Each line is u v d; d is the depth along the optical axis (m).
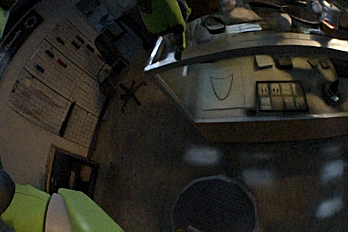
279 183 0.699
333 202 0.285
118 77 1.542
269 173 0.778
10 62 0.519
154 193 1.171
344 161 0.351
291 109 0.479
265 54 0.677
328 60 0.383
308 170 0.592
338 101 0.303
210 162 1.063
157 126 1.531
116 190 1.416
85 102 2.006
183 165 1.170
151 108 1.720
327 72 0.382
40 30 0.918
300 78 0.496
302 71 0.498
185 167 1.151
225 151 1.041
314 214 0.379
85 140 1.973
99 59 2.121
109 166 1.667
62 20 1.269
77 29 1.556
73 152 1.722
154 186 1.208
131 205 1.221
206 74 0.836
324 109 0.362
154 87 1.892
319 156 0.566
